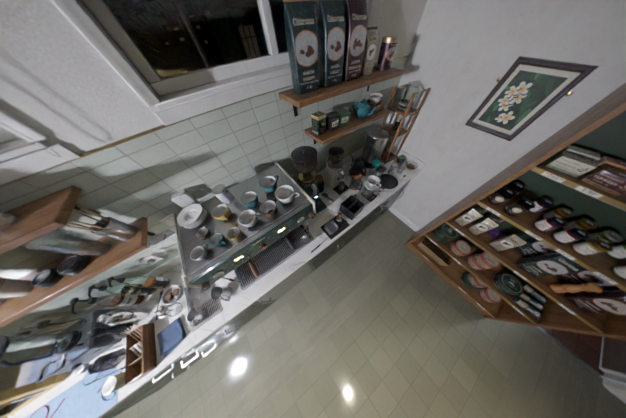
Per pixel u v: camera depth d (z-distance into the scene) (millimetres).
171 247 935
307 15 492
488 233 1158
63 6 290
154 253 881
